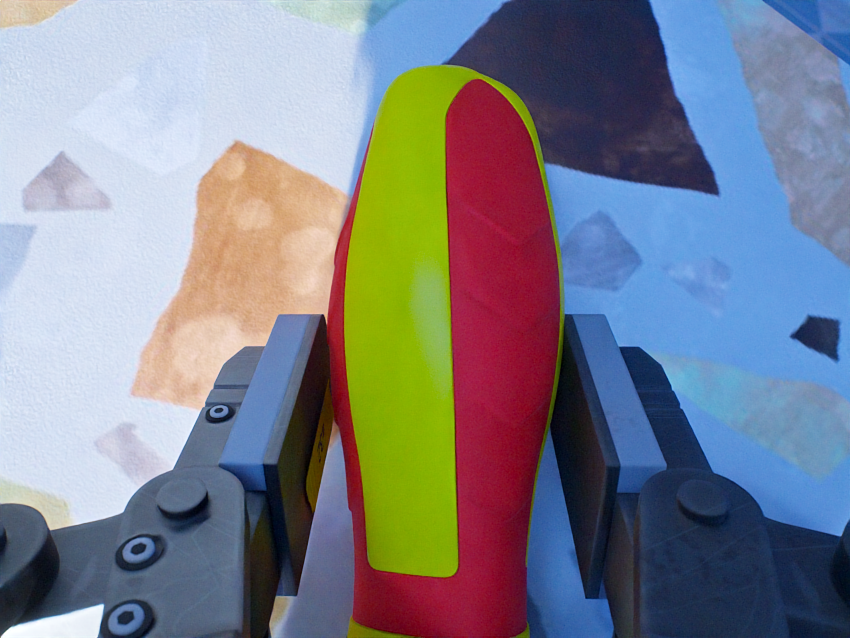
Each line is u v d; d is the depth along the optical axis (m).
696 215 0.136
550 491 0.123
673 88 0.141
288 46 0.137
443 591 0.091
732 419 0.128
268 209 0.130
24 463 0.118
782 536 0.073
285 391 0.090
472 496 0.092
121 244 0.127
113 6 0.136
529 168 0.105
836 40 0.143
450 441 0.092
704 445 0.127
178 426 0.121
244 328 0.125
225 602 0.061
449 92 0.102
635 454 0.079
